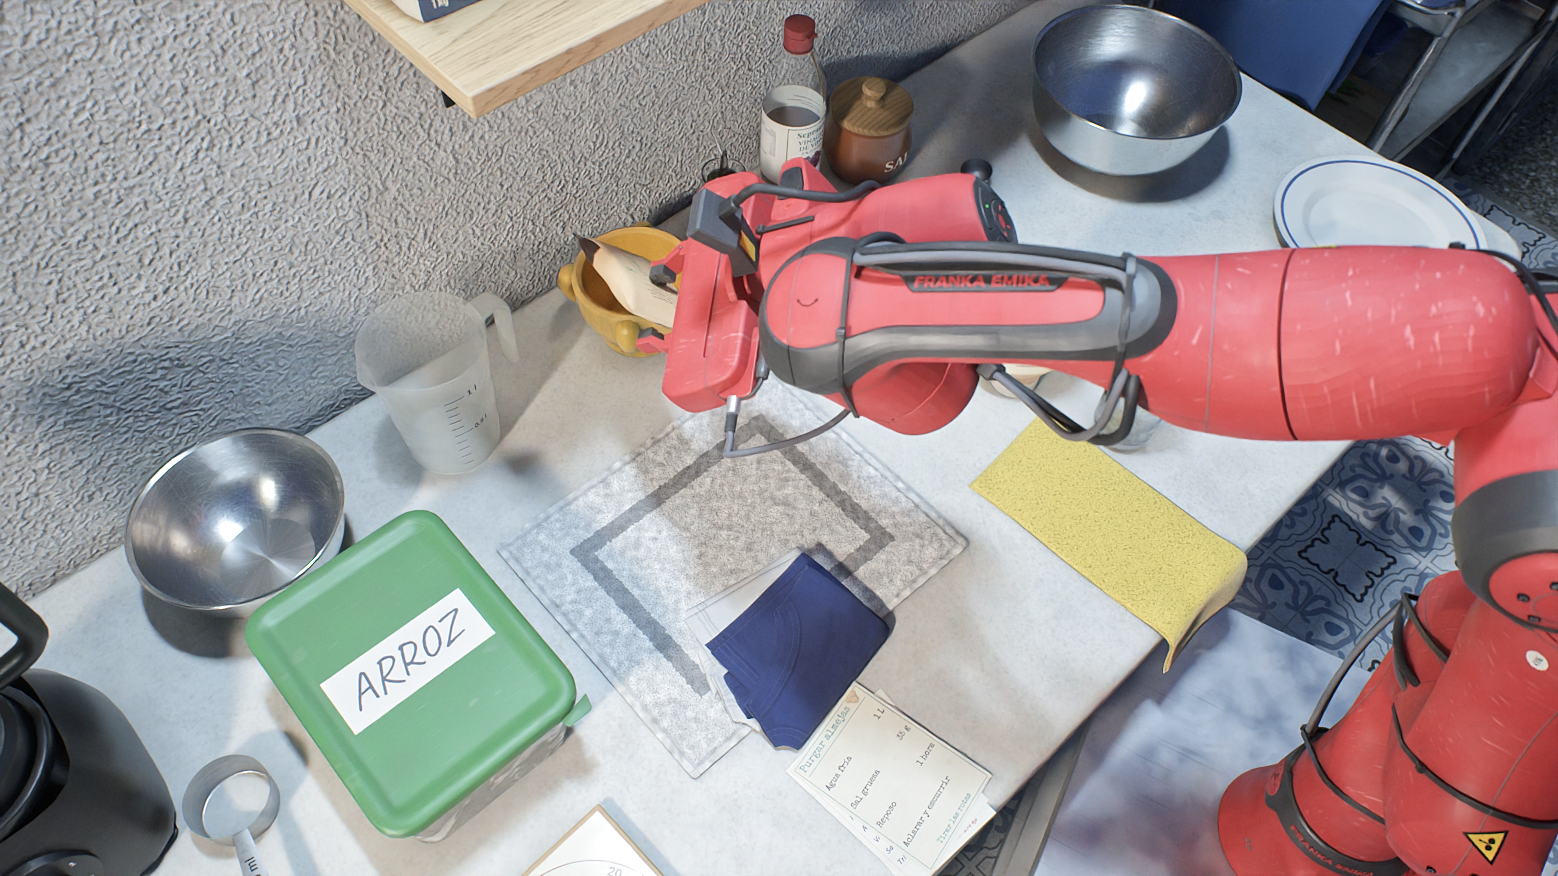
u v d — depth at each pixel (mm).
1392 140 1916
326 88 948
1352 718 933
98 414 1000
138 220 906
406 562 979
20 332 897
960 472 1185
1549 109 2752
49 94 795
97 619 1050
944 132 1489
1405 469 2117
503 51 772
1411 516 2058
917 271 665
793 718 1009
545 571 1094
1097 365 625
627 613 1072
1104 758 1154
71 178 845
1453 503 2078
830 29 1389
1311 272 595
